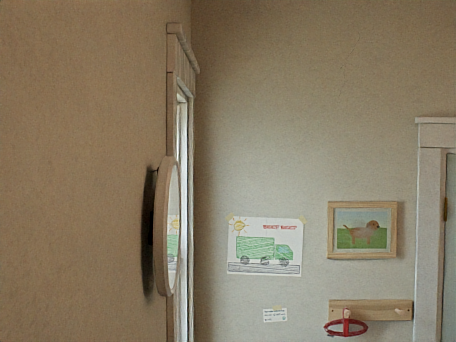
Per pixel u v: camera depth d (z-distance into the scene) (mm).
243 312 2417
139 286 1070
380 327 2417
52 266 544
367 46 2373
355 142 2388
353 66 2376
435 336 2400
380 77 2378
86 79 671
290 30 2372
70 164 606
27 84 473
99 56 735
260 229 2402
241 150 2392
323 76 2379
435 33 2370
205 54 2377
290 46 2374
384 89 2379
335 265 2408
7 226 432
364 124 2385
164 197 1092
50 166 538
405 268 2407
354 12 2368
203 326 2420
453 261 2407
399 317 2399
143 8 1096
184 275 2241
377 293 2412
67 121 594
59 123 566
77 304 633
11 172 440
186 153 2223
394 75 2377
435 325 2398
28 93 476
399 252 2405
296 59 2376
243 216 2402
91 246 700
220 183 2397
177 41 1545
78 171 639
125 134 924
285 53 2376
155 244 1080
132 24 977
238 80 2381
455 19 2367
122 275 901
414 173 2392
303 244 2405
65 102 586
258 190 2398
